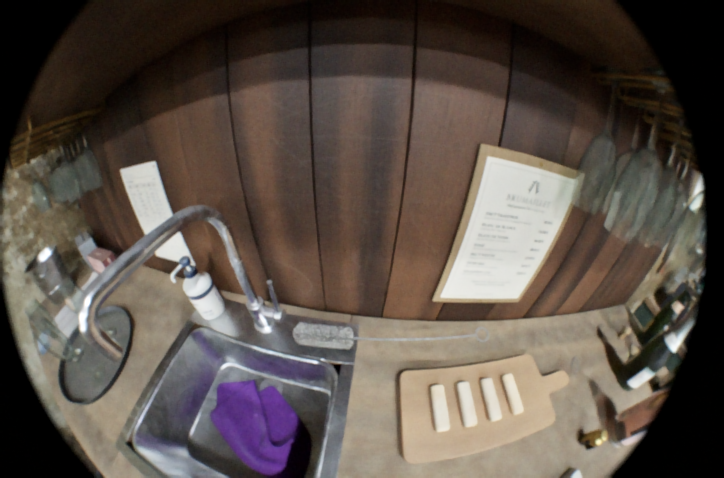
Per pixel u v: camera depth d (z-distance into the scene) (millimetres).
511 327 416
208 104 254
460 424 239
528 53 154
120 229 491
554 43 129
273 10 172
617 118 143
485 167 254
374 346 408
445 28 168
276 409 400
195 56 205
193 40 188
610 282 327
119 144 302
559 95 171
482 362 351
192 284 375
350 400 308
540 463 132
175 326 391
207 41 192
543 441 166
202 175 330
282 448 314
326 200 329
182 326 396
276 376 470
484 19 146
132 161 326
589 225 264
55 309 253
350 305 468
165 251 481
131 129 279
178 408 282
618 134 156
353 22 180
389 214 328
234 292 526
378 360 380
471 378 311
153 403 223
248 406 391
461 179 279
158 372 277
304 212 348
